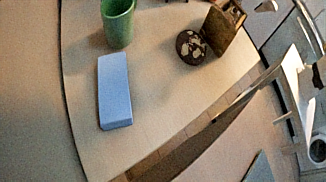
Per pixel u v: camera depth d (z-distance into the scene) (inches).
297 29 35.58
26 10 4.52
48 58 8.24
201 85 13.21
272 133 13.88
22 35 4.15
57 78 9.81
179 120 11.72
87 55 11.43
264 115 14.29
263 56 61.05
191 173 10.60
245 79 54.40
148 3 15.04
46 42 8.09
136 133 10.61
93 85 10.80
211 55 14.66
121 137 10.22
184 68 13.33
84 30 12.13
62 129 8.34
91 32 12.25
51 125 6.62
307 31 31.08
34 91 5.18
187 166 10.92
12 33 3.11
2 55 2.36
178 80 12.80
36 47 6.06
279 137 50.94
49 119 6.54
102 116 9.18
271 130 13.97
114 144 9.92
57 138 7.00
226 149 11.88
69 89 10.05
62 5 12.46
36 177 3.34
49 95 7.38
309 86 16.03
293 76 18.21
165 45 13.63
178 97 12.31
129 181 32.56
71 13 12.39
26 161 3.00
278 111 55.54
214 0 17.32
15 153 2.43
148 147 10.51
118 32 10.42
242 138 12.61
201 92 12.99
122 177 26.88
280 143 50.11
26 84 4.34
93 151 9.27
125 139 10.26
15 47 3.42
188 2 16.68
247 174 11.29
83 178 8.96
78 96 10.15
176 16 15.27
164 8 15.29
